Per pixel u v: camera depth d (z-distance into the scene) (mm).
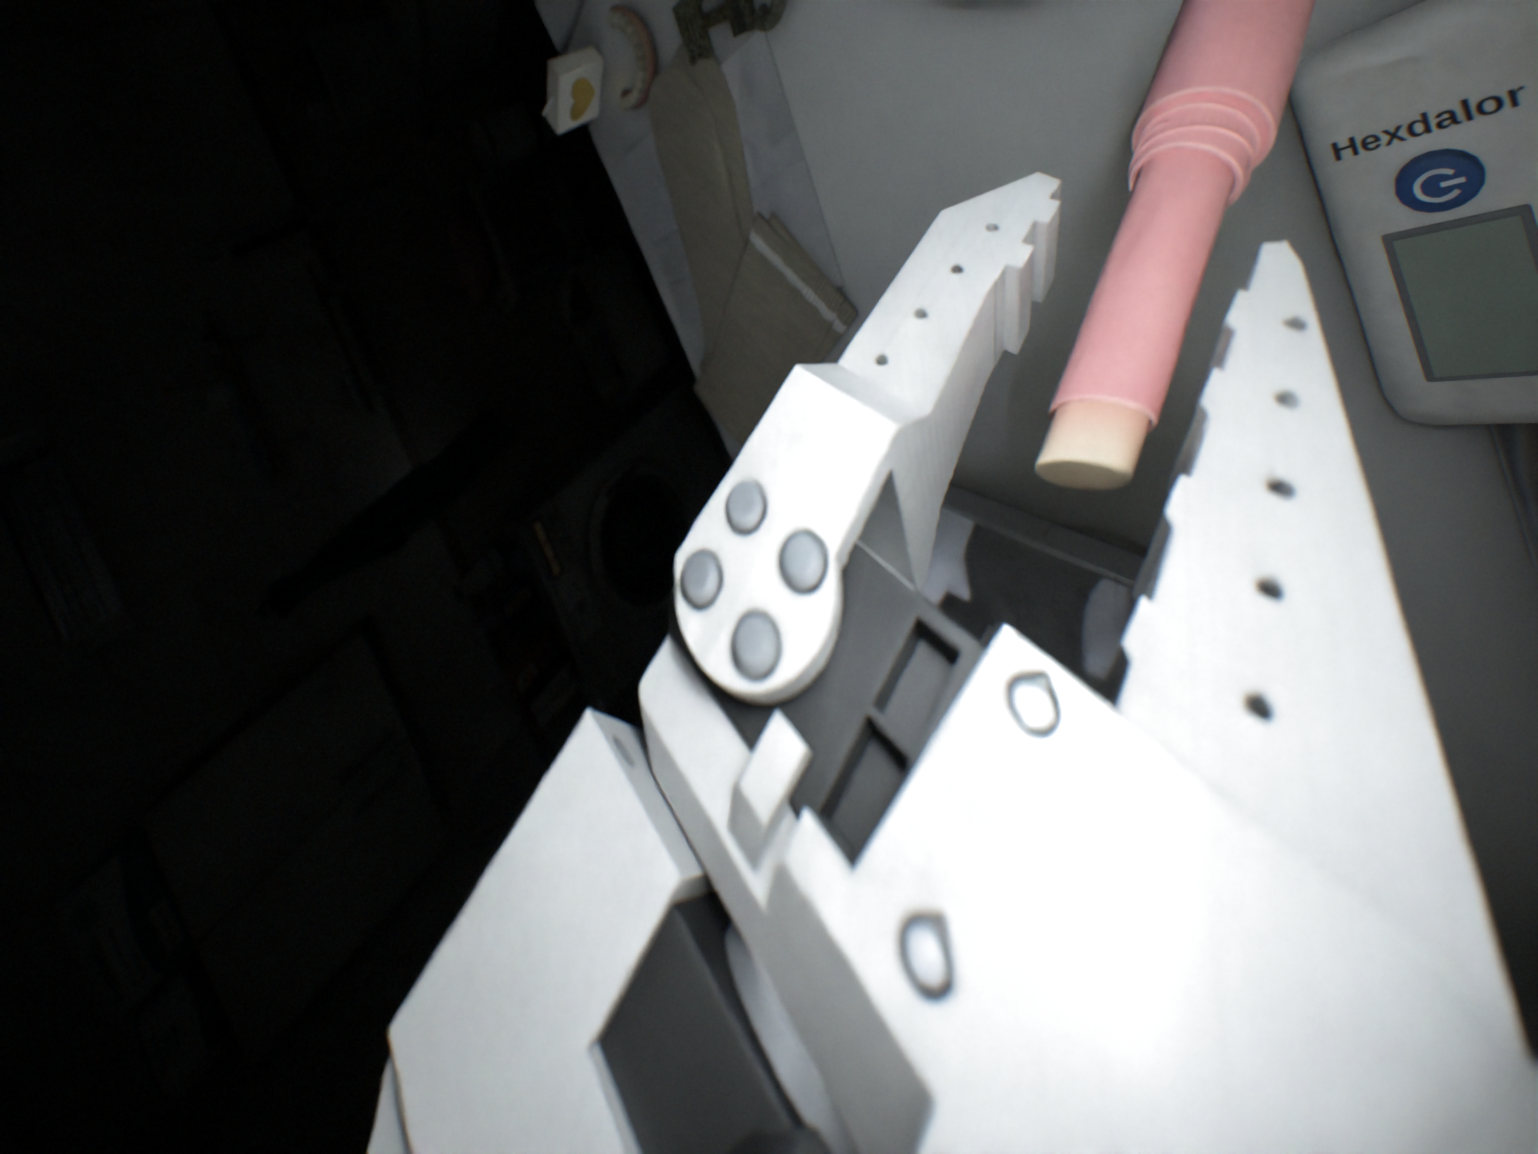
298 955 1498
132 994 1382
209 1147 1316
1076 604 231
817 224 293
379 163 2306
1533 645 145
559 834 62
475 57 2434
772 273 329
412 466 2132
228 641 1773
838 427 69
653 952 55
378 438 2097
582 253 2326
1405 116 123
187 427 1834
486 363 2349
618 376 2376
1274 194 154
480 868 1555
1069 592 232
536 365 2452
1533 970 168
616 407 2597
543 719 1697
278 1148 1193
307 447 1982
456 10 2089
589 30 405
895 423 65
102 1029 1491
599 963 54
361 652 1703
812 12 251
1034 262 91
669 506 2001
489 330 2384
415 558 2073
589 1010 53
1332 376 57
